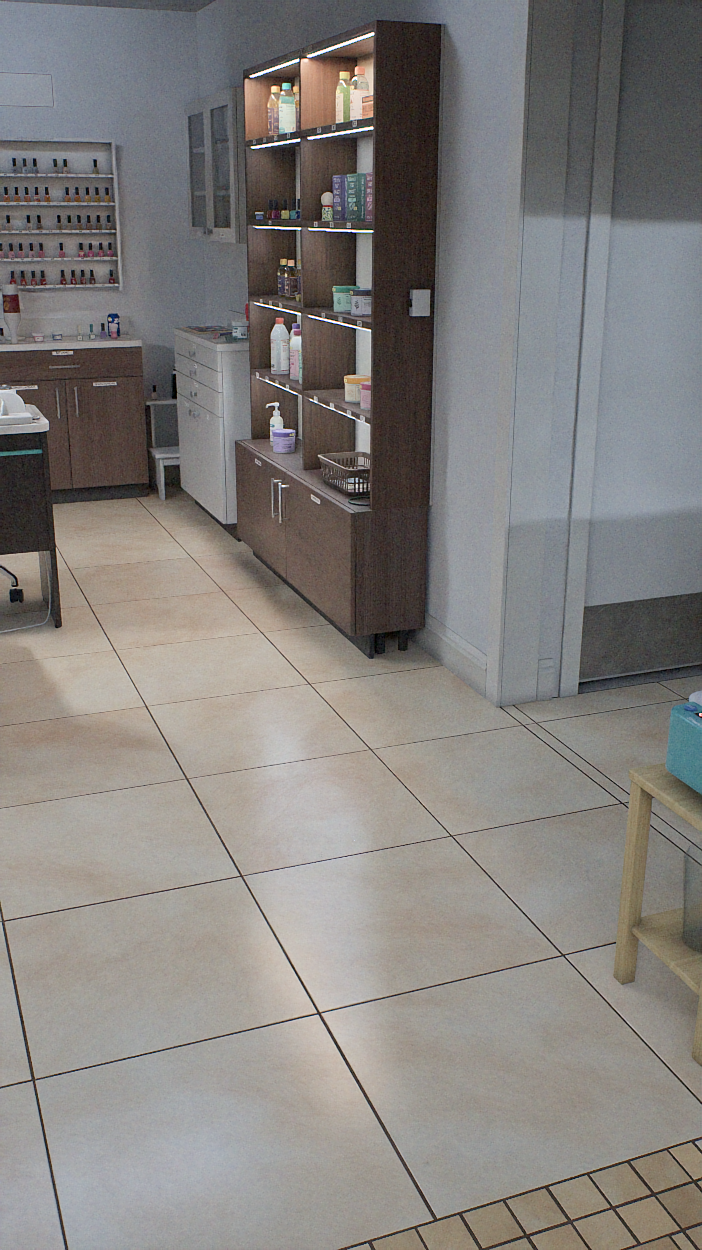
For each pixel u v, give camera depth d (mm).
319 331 4388
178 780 3218
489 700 3735
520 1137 1976
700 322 3610
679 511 3797
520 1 3090
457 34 3462
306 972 2406
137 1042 2200
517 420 3415
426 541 4034
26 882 2725
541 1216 1819
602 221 3315
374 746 3427
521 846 2888
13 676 3933
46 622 4451
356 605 4013
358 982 2375
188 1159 1927
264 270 4937
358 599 4009
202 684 3872
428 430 3910
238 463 5122
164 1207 1833
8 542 4212
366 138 4140
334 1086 2091
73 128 5978
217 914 2604
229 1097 2064
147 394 6520
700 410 3707
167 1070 2128
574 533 3598
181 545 5483
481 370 3565
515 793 3152
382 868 2789
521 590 3597
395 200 3634
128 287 6311
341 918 2591
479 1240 1776
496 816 3031
